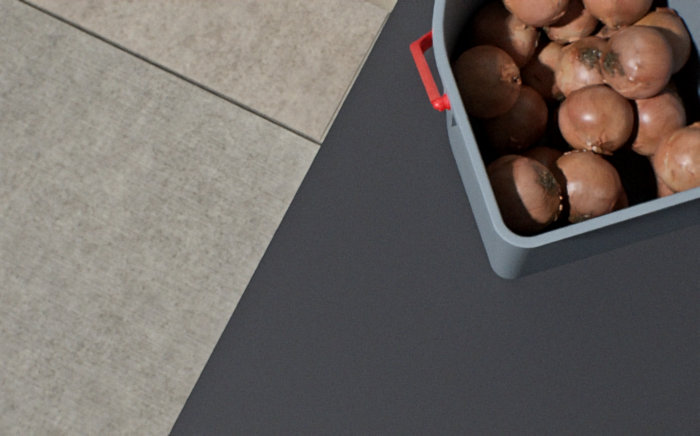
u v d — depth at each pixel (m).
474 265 2.101
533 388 2.065
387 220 2.116
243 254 2.898
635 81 1.959
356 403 2.064
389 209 2.119
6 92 2.972
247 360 2.078
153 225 2.912
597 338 2.078
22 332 2.872
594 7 2.008
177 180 2.930
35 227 2.915
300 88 2.966
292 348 2.080
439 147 2.137
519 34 2.035
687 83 2.114
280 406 2.064
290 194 2.922
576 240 1.939
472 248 2.106
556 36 2.070
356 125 2.145
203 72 2.975
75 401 2.844
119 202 2.923
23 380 2.853
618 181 1.957
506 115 2.033
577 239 1.934
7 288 2.890
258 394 2.068
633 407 2.058
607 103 1.964
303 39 2.987
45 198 2.926
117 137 2.950
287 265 2.105
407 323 2.085
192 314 2.875
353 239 2.111
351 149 2.138
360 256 2.106
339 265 2.104
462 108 1.872
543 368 2.070
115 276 2.893
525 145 2.049
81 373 2.855
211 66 2.978
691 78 2.094
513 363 2.072
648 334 2.078
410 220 2.116
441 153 2.135
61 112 2.962
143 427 2.832
